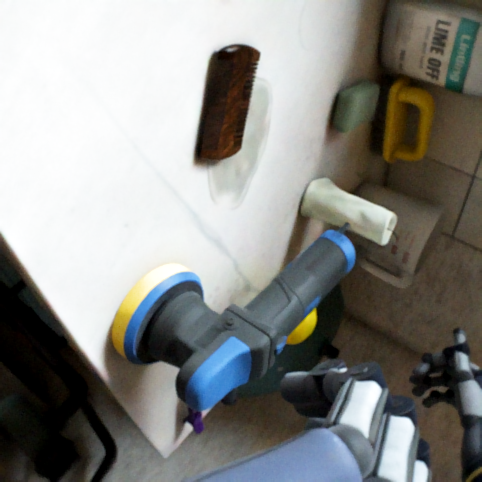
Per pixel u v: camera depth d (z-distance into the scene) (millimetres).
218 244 485
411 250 689
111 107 299
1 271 672
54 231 307
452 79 541
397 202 715
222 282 530
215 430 1092
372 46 568
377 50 585
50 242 308
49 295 328
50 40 243
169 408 568
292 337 633
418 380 522
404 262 708
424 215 689
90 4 251
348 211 572
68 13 243
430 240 776
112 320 400
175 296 409
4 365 964
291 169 540
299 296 434
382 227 551
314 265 461
